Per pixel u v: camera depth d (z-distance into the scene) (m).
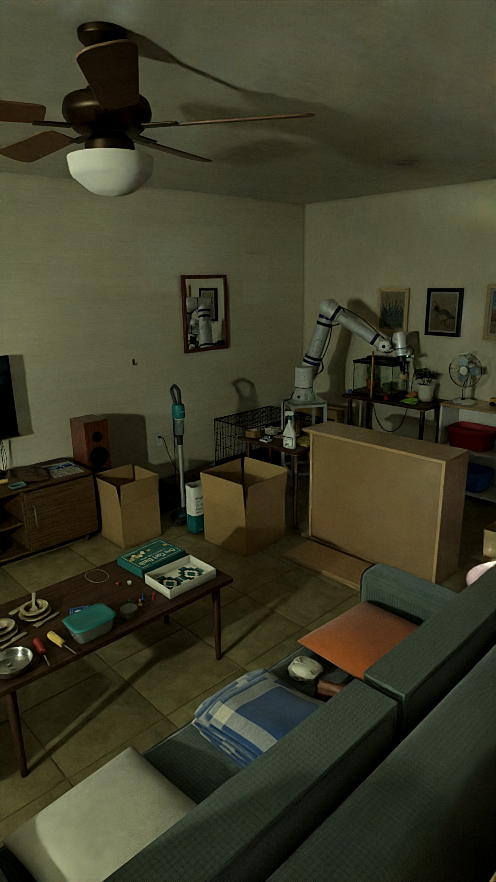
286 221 5.456
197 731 1.735
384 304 5.139
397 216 4.888
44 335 4.015
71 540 4.029
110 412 4.513
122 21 1.549
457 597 1.711
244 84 2.087
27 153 1.997
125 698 2.489
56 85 2.047
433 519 3.228
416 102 2.337
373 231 5.089
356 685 1.351
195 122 1.634
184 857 0.950
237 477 4.149
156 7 1.473
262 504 3.759
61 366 4.150
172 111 2.407
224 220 4.932
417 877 1.029
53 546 3.942
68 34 1.621
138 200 4.320
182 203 4.600
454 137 2.946
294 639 2.877
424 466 3.200
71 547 3.922
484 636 1.602
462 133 2.863
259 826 1.003
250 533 3.726
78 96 1.554
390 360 5.025
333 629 2.063
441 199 4.575
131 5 1.458
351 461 3.578
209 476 3.791
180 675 2.630
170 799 1.395
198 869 0.930
